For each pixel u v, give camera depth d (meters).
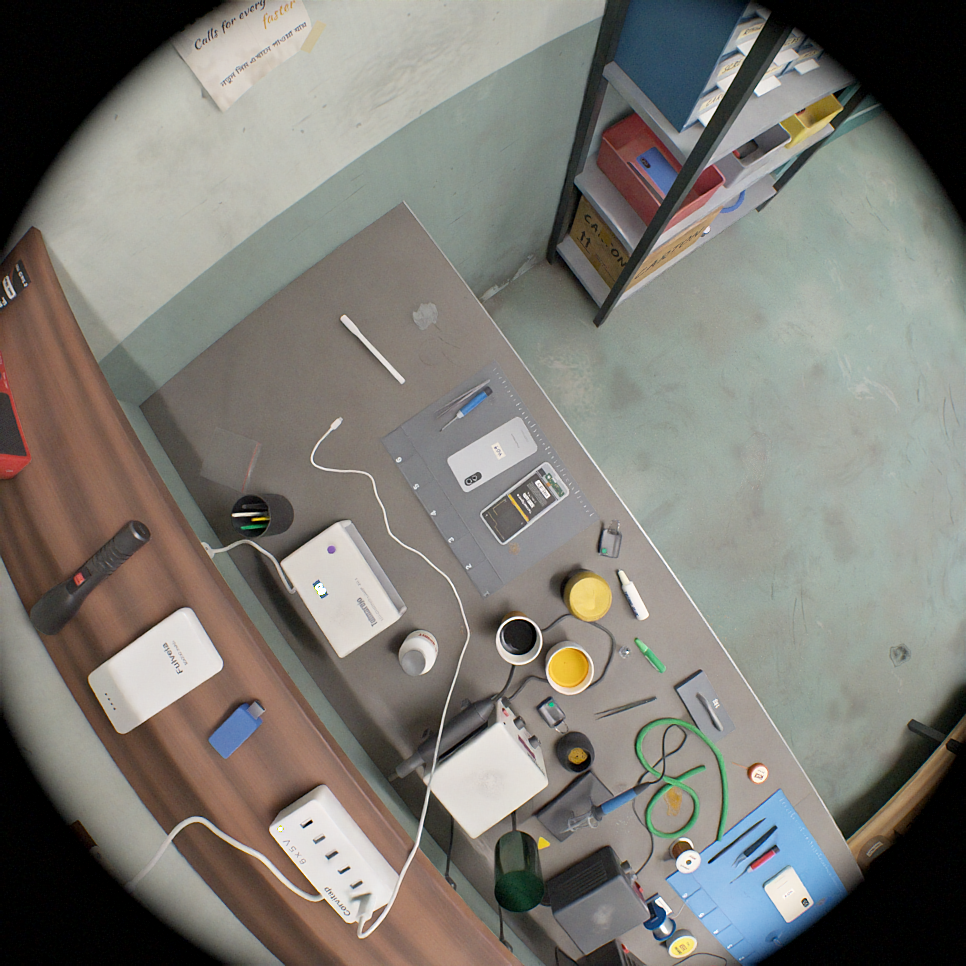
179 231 0.628
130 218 0.552
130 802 0.408
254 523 0.863
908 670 1.646
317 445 0.888
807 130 1.109
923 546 1.662
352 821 0.413
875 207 1.709
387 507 0.888
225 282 0.786
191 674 0.407
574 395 1.680
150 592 0.425
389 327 0.899
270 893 0.415
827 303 1.694
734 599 1.656
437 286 0.902
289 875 0.416
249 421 0.893
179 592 0.425
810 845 0.861
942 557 1.661
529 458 0.888
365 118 0.672
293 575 0.809
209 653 0.410
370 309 0.900
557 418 0.893
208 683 0.422
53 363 0.433
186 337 0.835
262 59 0.484
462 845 0.866
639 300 1.692
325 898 0.389
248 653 0.424
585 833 0.866
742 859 0.856
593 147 1.188
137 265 0.625
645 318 1.690
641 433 1.676
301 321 0.900
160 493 0.429
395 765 0.871
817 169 1.714
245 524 0.828
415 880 0.416
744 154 1.195
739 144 0.842
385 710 0.875
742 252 1.700
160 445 0.893
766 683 1.646
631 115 1.090
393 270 0.903
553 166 1.156
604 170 1.182
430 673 0.877
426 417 0.890
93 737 0.418
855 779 1.631
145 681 0.407
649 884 0.862
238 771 0.420
